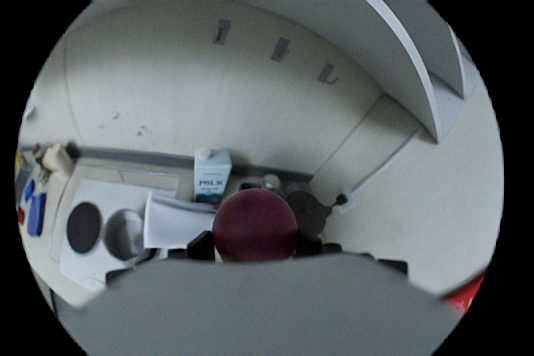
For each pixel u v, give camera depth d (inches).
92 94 7.57
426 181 8.75
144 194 15.36
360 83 12.71
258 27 8.14
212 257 4.26
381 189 14.38
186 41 8.04
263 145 19.92
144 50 7.21
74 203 9.04
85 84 6.00
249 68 11.42
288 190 24.18
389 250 11.74
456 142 4.78
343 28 4.39
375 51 4.56
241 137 18.30
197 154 13.46
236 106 14.68
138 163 17.71
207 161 13.41
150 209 10.68
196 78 11.29
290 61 11.08
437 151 7.34
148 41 6.65
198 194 16.54
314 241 3.29
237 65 11.01
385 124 13.78
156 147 16.95
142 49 7.03
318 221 12.26
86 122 9.66
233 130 17.24
